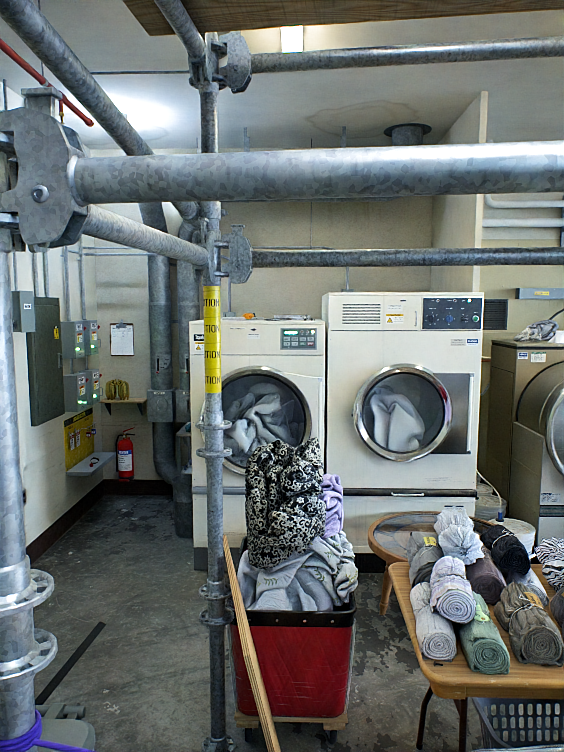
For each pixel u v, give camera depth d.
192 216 1.718
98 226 0.948
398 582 2.287
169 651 3.131
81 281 5.044
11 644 0.732
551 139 5.012
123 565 4.177
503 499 4.479
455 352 3.834
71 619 3.453
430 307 3.799
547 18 2.916
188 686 2.842
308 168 0.608
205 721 2.601
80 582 3.918
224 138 4.981
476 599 1.933
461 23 2.967
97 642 3.216
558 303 5.361
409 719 2.614
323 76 3.646
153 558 4.293
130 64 3.466
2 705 0.742
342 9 1.417
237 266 1.720
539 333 4.497
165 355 5.293
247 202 4.871
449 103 4.128
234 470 3.937
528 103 4.129
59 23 2.966
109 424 5.652
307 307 5.446
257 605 2.376
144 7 1.407
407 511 3.982
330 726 2.371
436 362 3.846
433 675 1.714
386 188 0.610
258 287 5.437
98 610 3.556
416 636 1.911
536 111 4.297
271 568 2.422
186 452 5.662
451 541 2.127
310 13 1.436
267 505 2.450
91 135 4.893
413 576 2.160
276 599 2.374
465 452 3.867
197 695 2.776
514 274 5.341
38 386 4.191
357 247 5.361
